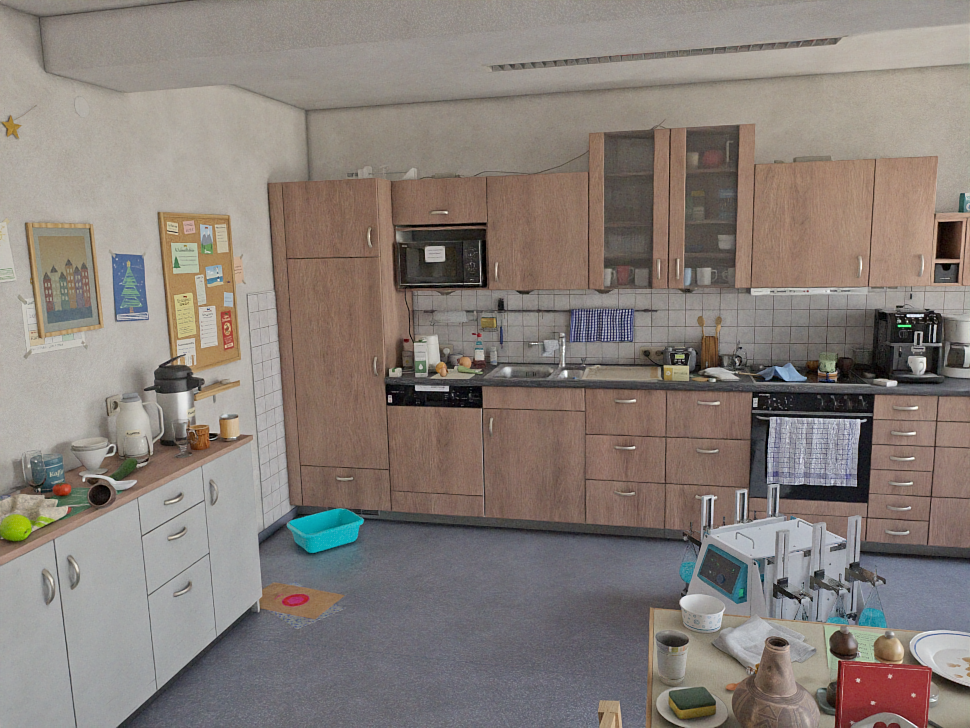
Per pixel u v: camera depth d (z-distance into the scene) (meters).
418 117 4.836
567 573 3.987
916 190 3.940
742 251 4.188
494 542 4.420
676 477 4.235
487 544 4.393
